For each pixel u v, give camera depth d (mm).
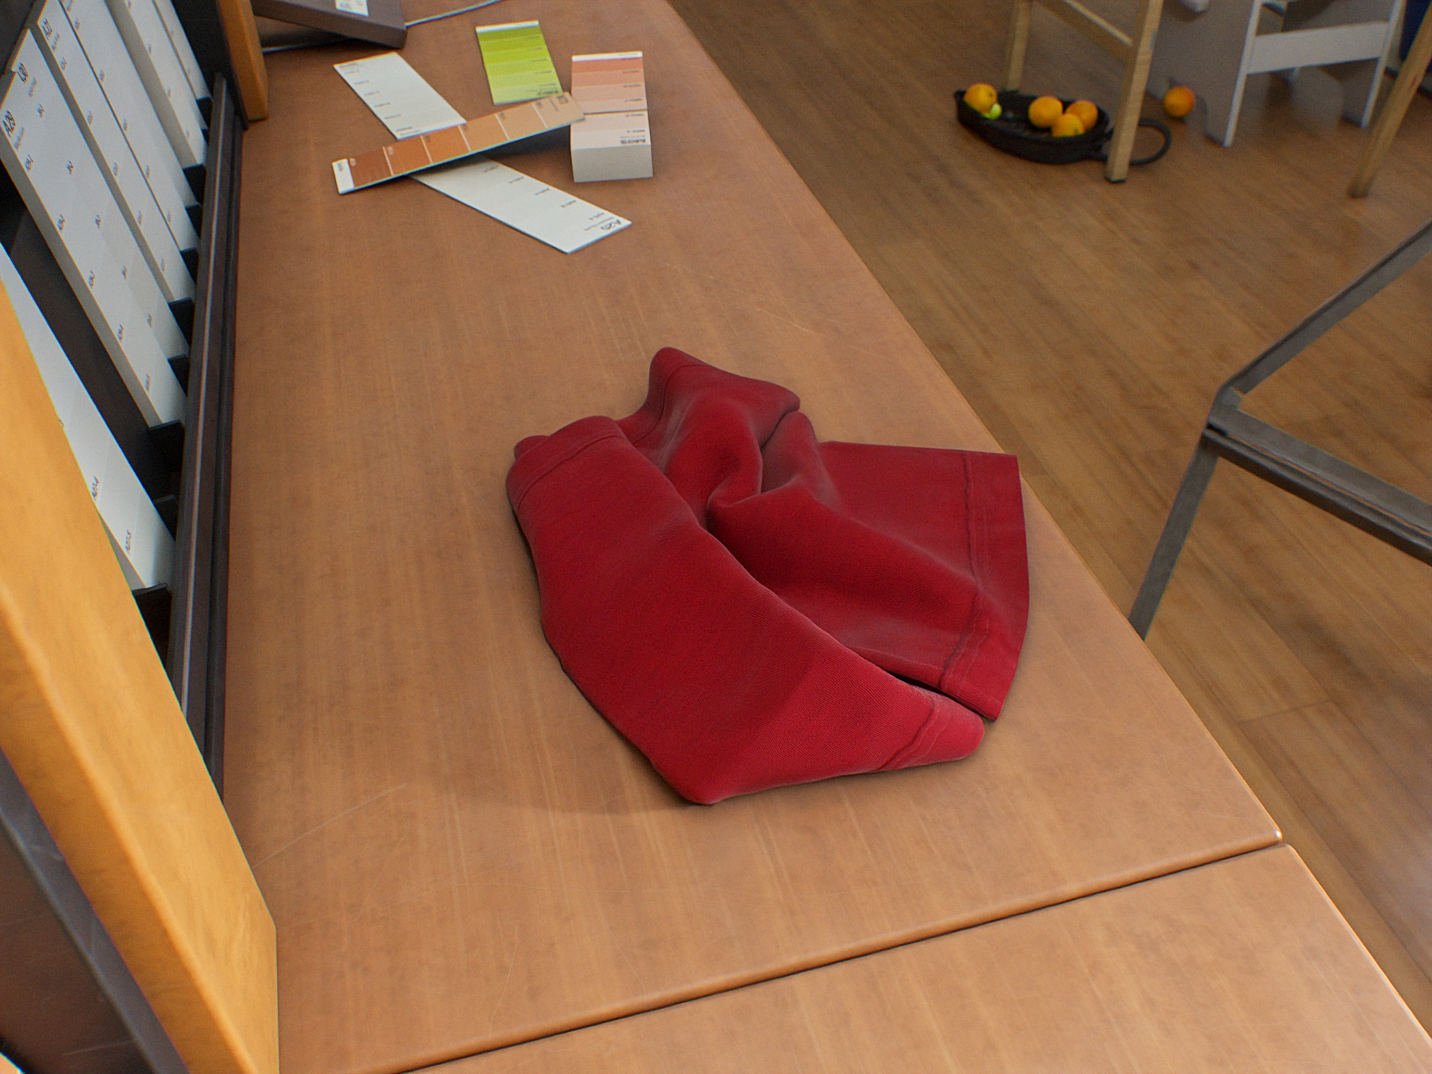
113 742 289
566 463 569
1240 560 1725
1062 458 1906
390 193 841
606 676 495
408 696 503
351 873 441
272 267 770
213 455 587
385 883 438
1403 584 1679
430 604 542
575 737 484
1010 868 434
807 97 2962
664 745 461
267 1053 374
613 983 407
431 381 670
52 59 567
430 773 473
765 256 759
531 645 522
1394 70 2992
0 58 410
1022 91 2953
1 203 505
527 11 1102
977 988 401
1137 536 1769
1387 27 2624
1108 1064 380
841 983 404
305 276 760
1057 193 2557
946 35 3239
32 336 448
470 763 476
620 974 409
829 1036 391
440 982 409
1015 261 2355
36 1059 303
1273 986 397
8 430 259
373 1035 395
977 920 422
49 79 561
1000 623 503
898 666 484
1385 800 1419
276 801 466
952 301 2255
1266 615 1645
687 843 446
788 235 778
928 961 409
